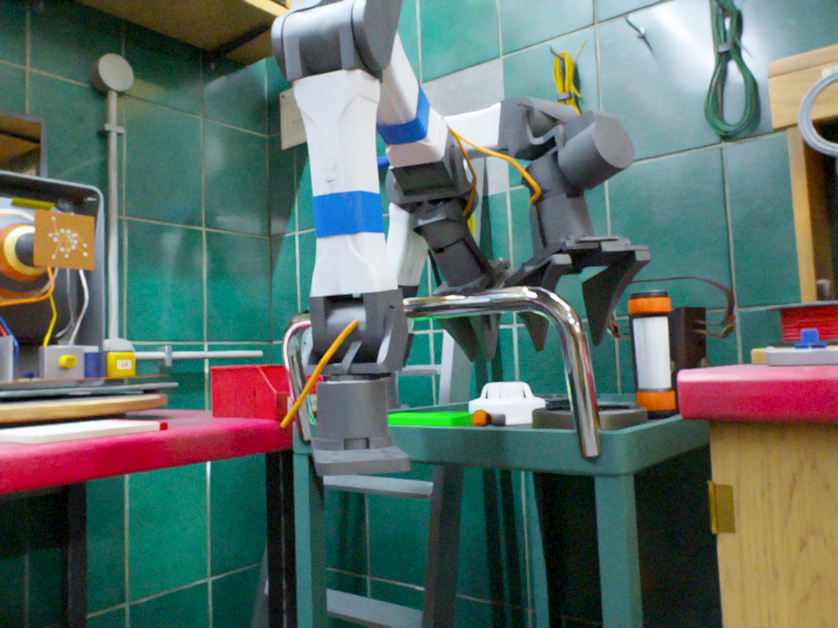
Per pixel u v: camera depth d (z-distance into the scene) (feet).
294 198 5.900
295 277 5.855
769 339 3.648
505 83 4.682
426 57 5.098
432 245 2.937
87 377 3.117
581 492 4.246
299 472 2.858
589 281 2.713
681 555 3.876
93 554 4.684
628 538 2.041
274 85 6.110
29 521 4.393
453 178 2.802
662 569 3.935
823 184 3.465
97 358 3.143
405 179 2.818
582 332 2.041
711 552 3.781
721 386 1.923
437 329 4.954
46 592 4.436
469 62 4.866
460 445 2.373
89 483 4.703
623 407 2.604
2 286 3.145
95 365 3.133
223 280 5.663
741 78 3.780
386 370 2.005
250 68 6.056
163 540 5.079
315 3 2.175
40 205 3.580
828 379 1.769
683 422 2.446
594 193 4.271
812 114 2.835
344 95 2.033
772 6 3.700
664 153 4.018
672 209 3.978
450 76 4.972
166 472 5.142
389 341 2.036
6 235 3.099
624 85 4.179
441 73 5.010
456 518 4.071
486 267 2.936
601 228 4.234
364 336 2.056
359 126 2.072
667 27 4.036
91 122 4.913
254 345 5.851
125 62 4.998
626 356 4.109
